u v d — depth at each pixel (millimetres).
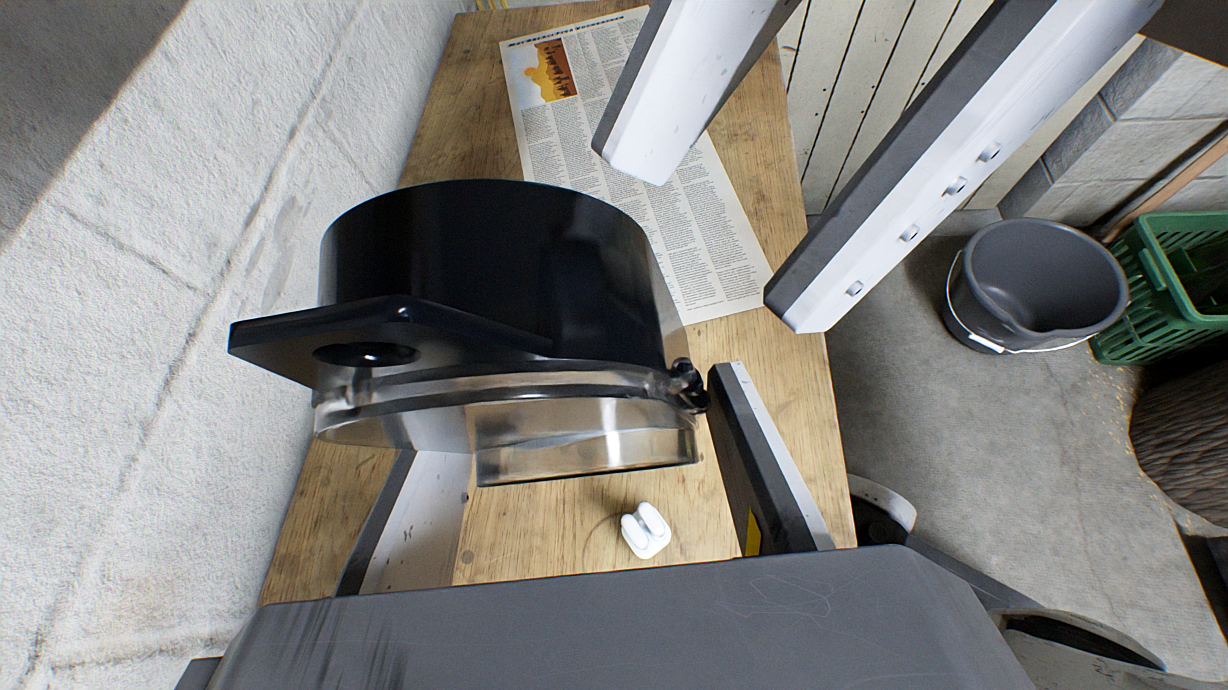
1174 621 1017
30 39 287
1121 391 1234
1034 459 1187
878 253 68
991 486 1172
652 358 62
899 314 1401
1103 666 461
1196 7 62
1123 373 1254
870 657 54
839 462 434
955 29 1034
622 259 62
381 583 80
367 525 89
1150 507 1113
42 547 294
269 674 59
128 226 340
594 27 772
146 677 352
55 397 300
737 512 105
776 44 704
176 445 373
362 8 598
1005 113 56
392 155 662
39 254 292
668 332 79
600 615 61
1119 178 1272
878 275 79
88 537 317
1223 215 1132
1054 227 1203
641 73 85
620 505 440
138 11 345
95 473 321
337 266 57
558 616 61
